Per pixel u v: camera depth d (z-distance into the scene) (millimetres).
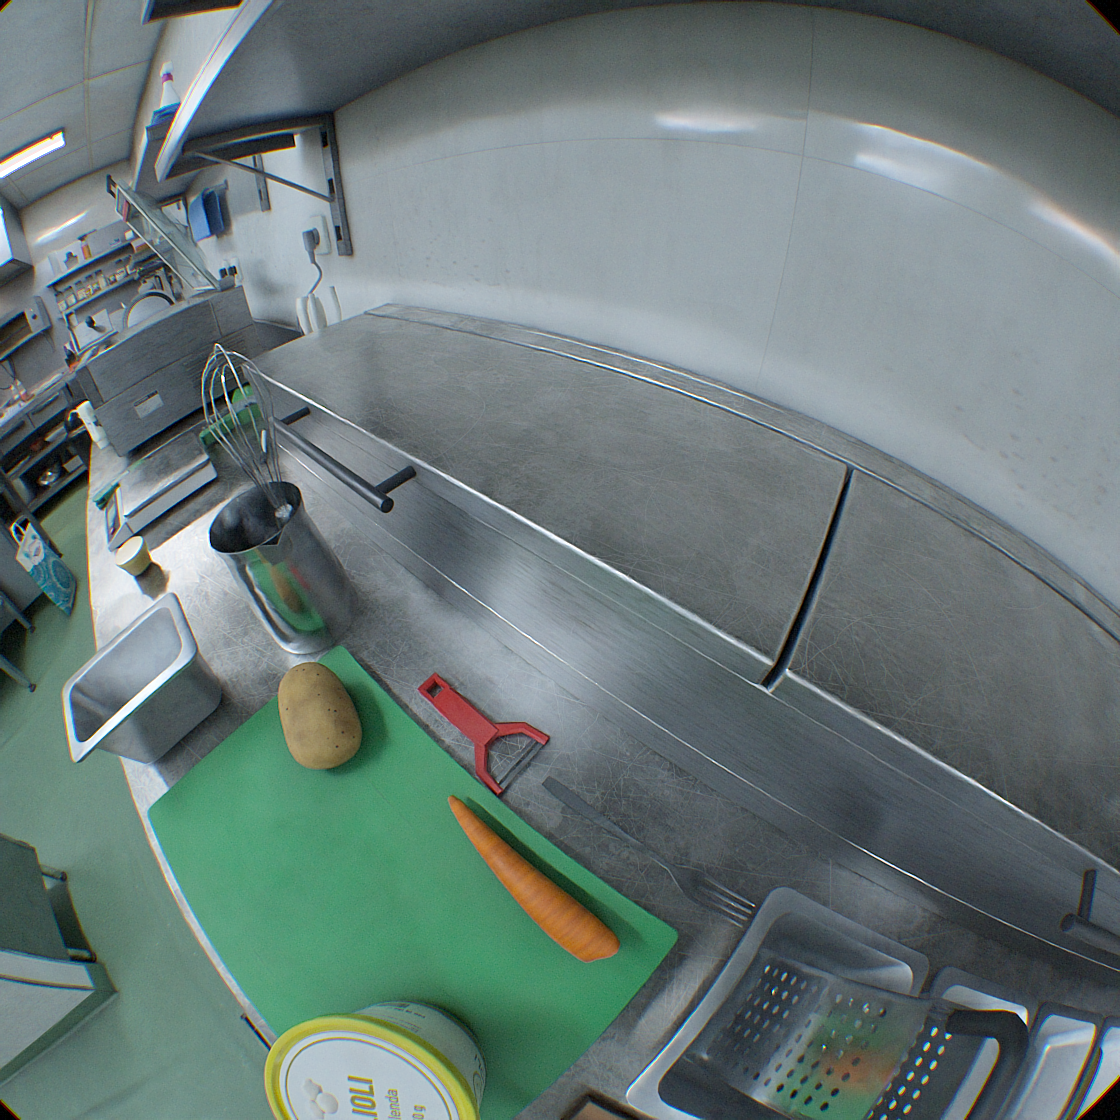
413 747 331
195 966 604
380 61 276
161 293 1176
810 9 113
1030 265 144
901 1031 67
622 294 416
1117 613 176
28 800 753
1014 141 90
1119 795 85
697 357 409
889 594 213
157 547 521
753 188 264
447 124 376
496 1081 149
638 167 309
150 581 472
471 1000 195
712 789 316
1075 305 129
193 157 391
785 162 231
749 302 337
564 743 350
